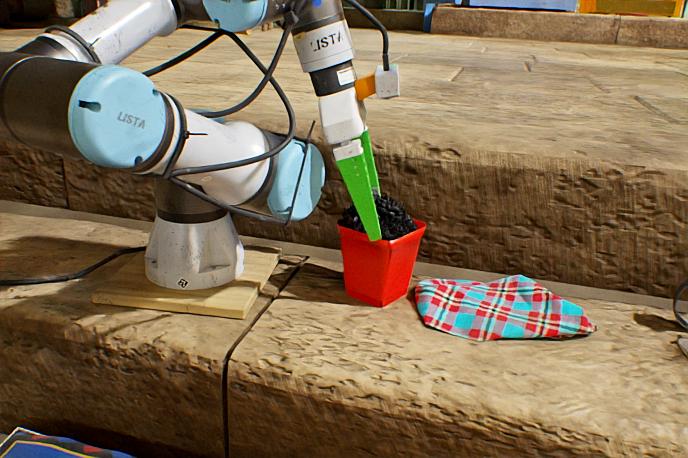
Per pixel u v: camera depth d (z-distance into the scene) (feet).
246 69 4.848
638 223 2.485
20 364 2.301
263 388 2.007
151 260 2.441
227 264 2.429
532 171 2.522
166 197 2.306
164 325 2.196
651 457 1.744
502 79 5.034
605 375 2.015
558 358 2.102
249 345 2.095
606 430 1.782
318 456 2.045
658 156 2.482
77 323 2.214
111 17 1.770
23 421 2.407
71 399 2.291
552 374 2.008
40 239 2.896
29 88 1.416
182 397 2.124
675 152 2.551
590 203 2.506
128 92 1.390
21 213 3.207
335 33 2.050
